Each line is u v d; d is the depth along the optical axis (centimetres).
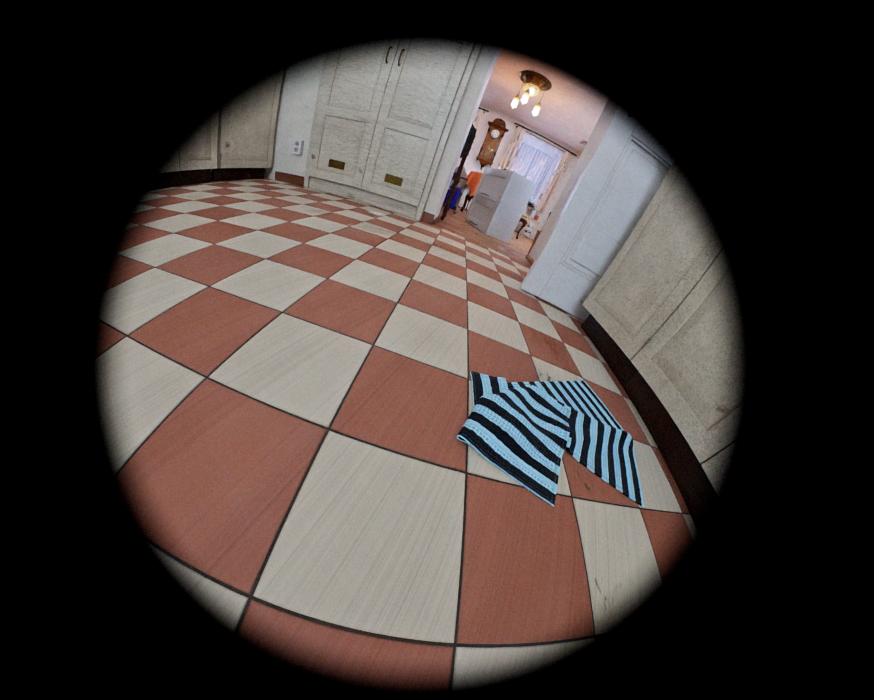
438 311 65.6
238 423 26.2
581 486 36.0
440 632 17.2
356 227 106.6
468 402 43.1
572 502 33.2
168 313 33.6
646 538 30.6
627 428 55.0
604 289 89.1
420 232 141.4
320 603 16.5
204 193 94.9
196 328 33.8
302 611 15.5
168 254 46.1
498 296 94.0
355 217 123.4
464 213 439.5
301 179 167.7
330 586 17.9
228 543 17.2
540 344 73.2
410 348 49.0
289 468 24.9
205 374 28.9
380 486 27.2
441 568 22.1
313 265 63.3
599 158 71.4
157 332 30.0
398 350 47.3
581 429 46.2
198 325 34.4
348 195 168.9
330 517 22.7
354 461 28.4
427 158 143.7
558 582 23.1
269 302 45.3
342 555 20.4
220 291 42.7
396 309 59.0
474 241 183.9
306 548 19.7
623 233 86.9
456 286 85.7
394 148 141.7
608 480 38.3
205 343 32.5
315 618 15.5
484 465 33.9
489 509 28.9
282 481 23.6
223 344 33.7
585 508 32.7
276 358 35.7
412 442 33.1
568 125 318.5
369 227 113.6
